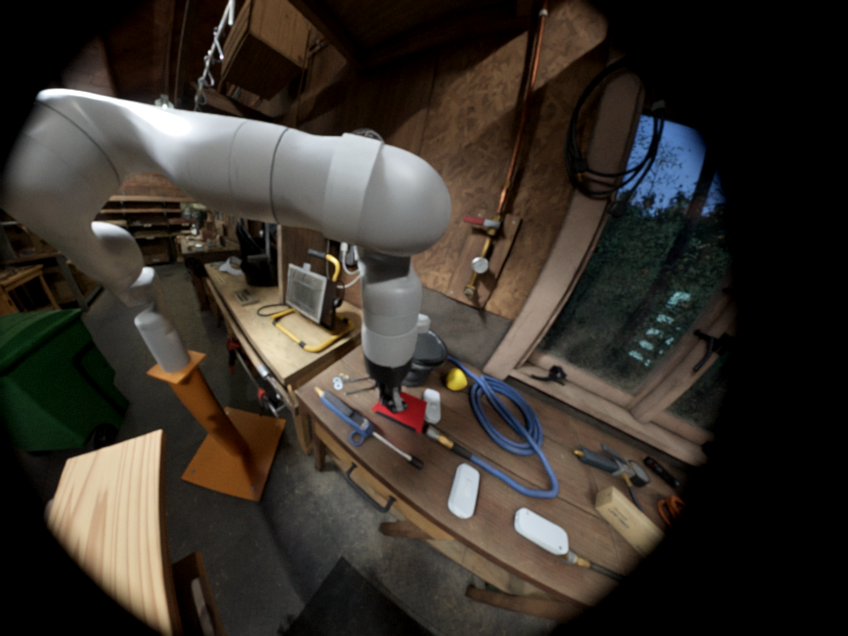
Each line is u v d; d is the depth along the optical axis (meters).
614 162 0.172
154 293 0.298
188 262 1.344
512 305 0.425
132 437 0.567
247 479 0.634
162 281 2.368
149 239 2.891
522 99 0.244
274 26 0.329
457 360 0.565
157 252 3.093
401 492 0.212
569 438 0.285
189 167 0.066
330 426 0.302
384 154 0.079
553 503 0.168
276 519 0.524
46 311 0.315
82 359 0.452
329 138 0.079
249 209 0.094
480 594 0.263
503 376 0.469
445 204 0.091
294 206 0.094
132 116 0.052
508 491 0.202
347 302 0.870
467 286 0.459
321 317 0.503
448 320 0.567
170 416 0.765
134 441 0.131
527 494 0.187
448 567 0.402
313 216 0.098
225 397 1.016
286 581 0.329
